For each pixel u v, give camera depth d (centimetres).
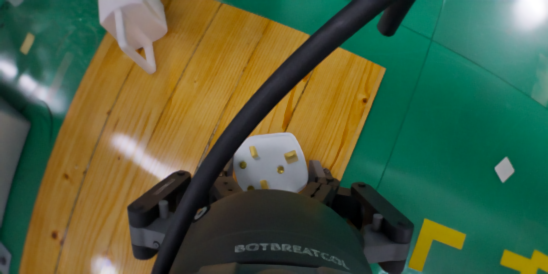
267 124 26.5
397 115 26.5
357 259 9.6
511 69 27.0
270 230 9.0
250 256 7.8
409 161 26.0
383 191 25.7
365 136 26.3
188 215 6.6
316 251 8.4
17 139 25.6
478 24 27.7
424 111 26.5
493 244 24.7
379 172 25.9
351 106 26.5
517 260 24.4
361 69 27.0
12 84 28.3
